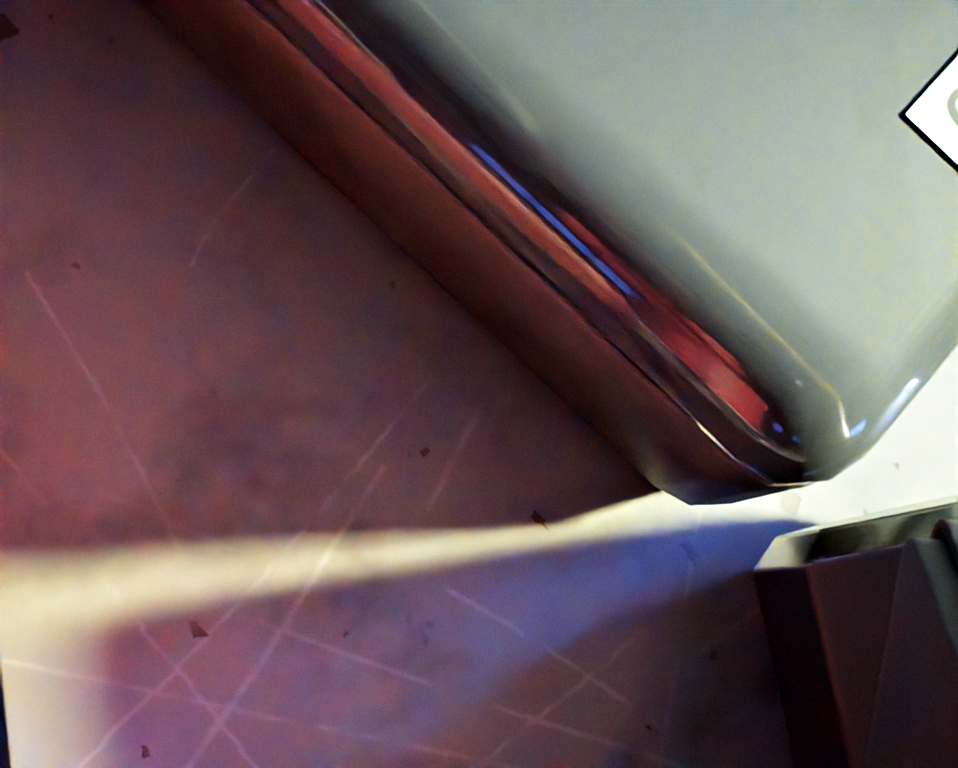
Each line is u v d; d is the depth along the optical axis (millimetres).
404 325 218
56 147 214
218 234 216
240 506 212
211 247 216
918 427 229
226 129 218
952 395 230
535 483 218
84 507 208
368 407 216
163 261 214
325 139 197
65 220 213
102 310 212
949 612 101
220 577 210
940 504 181
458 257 195
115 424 210
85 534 208
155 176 216
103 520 208
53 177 213
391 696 211
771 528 223
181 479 211
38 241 212
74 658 205
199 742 207
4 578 205
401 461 216
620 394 191
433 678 213
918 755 104
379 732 210
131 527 209
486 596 215
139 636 207
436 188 181
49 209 213
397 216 200
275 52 185
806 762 196
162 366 212
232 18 186
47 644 205
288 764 208
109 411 210
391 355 218
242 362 214
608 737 215
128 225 214
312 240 218
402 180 187
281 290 216
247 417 213
